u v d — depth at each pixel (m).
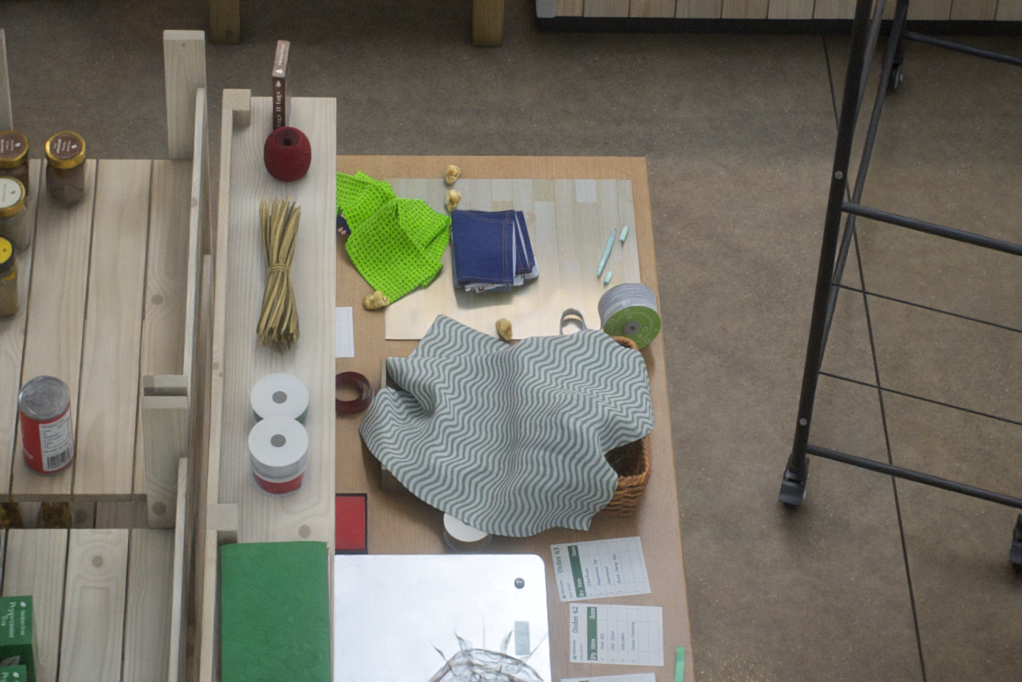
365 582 4.544
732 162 6.583
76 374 4.391
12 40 6.725
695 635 5.718
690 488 5.959
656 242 6.408
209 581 3.916
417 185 5.155
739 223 6.459
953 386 6.177
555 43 6.811
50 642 4.068
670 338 6.225
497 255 5.005
